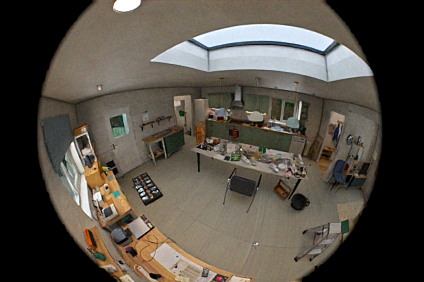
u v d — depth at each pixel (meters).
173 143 3.667
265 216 1.456
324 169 2.077
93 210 0.451
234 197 2.058
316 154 2.686
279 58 0.927
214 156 2.367
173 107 3.999
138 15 0.154
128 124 2.553
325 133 2.192
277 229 1.090
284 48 0.829
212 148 2.713
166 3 0.144
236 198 2.025
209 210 1.770
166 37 0.401
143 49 0.467
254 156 2.252
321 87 1.022
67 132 0.474
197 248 0.978
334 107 1.600
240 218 1.533
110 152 2.087
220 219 1.559
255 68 1.149
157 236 0.697
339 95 0.844
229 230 1.313
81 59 0.153
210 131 5.034
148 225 0.793
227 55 1.271
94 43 0.141
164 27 0.300
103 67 0.441
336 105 1.469
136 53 0.487
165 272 0.257
